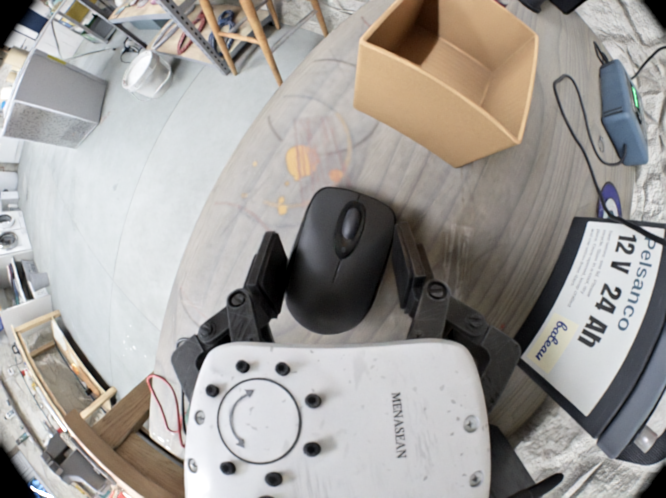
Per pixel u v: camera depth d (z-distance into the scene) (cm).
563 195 14.2
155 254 95.5
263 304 10.0
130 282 98.3
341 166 14.5
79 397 86.0
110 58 73.3
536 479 9.2
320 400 5.1
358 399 5.2
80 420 12.3
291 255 12.7
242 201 14.8
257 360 6.4
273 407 5.1
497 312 15.8
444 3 8.4
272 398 5.3
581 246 12.2
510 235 14.9
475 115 7.8
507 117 8.8
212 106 85.3
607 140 12.7
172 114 85.3
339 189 13.0
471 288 15.5
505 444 13.8
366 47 7.1
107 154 87.2
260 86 84.2
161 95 82.6
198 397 5.3
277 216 14.9
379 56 7.4
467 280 15.4
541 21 10.5
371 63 8.1
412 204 14.7
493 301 15.6
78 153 85.8
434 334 7.2
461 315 8.1
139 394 32.1
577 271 11.9
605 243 9.5
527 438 16.0
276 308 11.1
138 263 96.5
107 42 67.0
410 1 7.3
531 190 14.3
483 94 13.0
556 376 9.3
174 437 19.4
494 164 14.2
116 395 117.7
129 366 108.7
